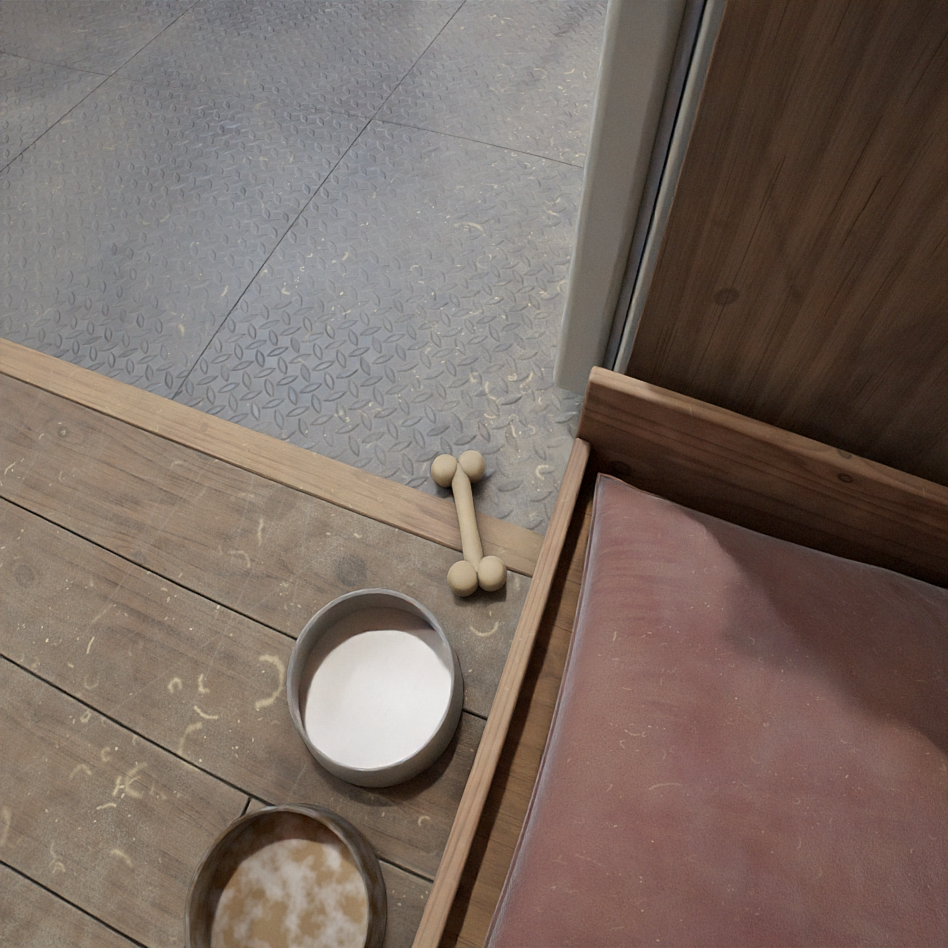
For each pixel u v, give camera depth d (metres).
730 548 0.536
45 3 1.281
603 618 0.514
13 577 0.630
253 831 0.516
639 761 0.447
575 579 0.599
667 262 0.478
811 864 0.402
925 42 0.302
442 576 0.637
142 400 0.742
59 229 0.903
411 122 1.020
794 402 0.538
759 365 0.522
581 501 0.639
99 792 0.531
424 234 0.879
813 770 0.433
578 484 0.584
